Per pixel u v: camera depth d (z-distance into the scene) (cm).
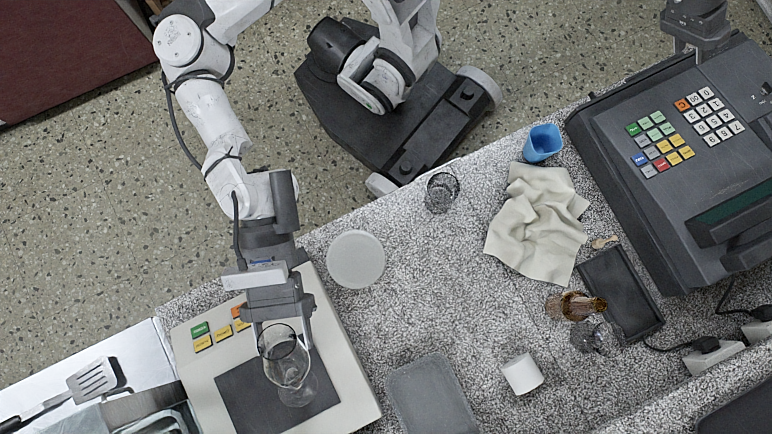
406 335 121.1
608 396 118.8
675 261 111.9
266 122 225.9
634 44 231.3
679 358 120.1
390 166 201.5
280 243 88.4
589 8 234.2
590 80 228.6
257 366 110.5
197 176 222.0
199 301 122.4
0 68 184.9
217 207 219.8
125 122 226.0
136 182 221.7
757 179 108.4
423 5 144.6
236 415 108.9
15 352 210.4
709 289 122.6
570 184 121.8
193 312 122.0
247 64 230.2
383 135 207.1
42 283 214.9
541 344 120.7
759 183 107.8
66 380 125.3
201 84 90.0
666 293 119.2
